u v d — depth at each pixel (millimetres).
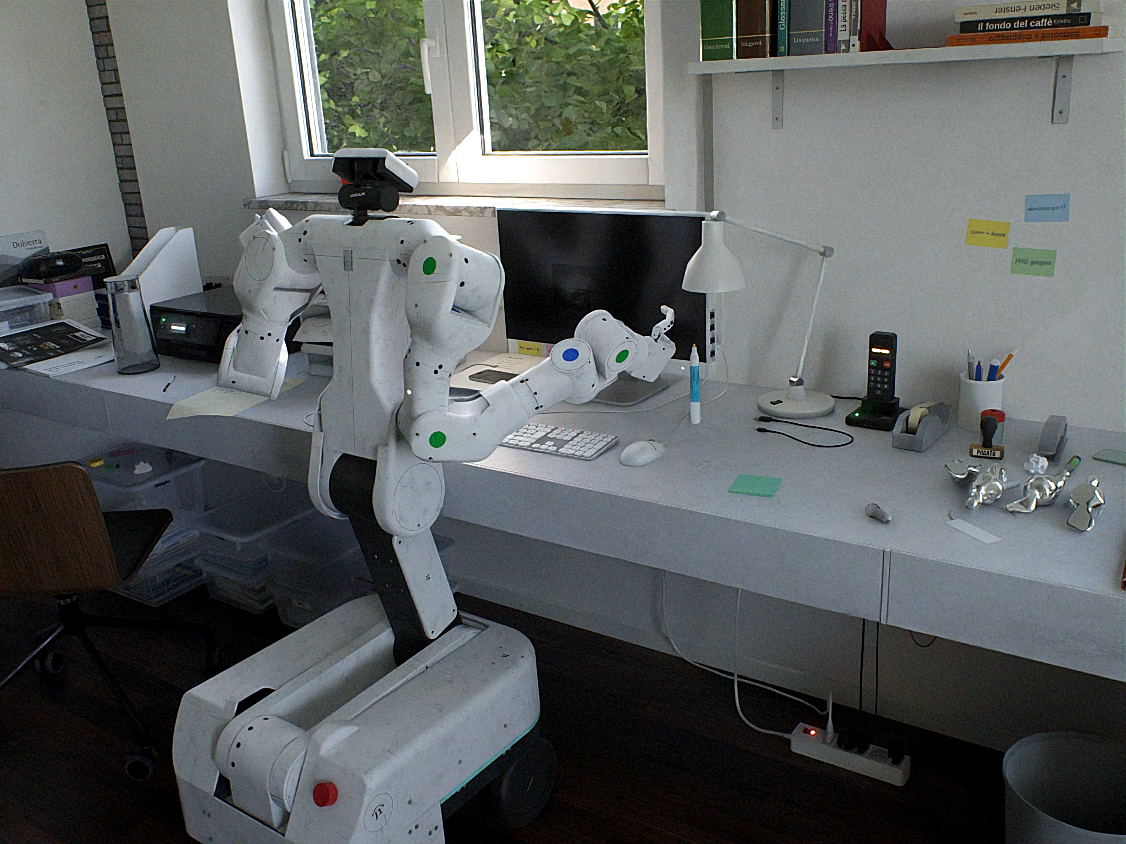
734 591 2573
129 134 3417
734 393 2322
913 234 2070
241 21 3010
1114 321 1910
